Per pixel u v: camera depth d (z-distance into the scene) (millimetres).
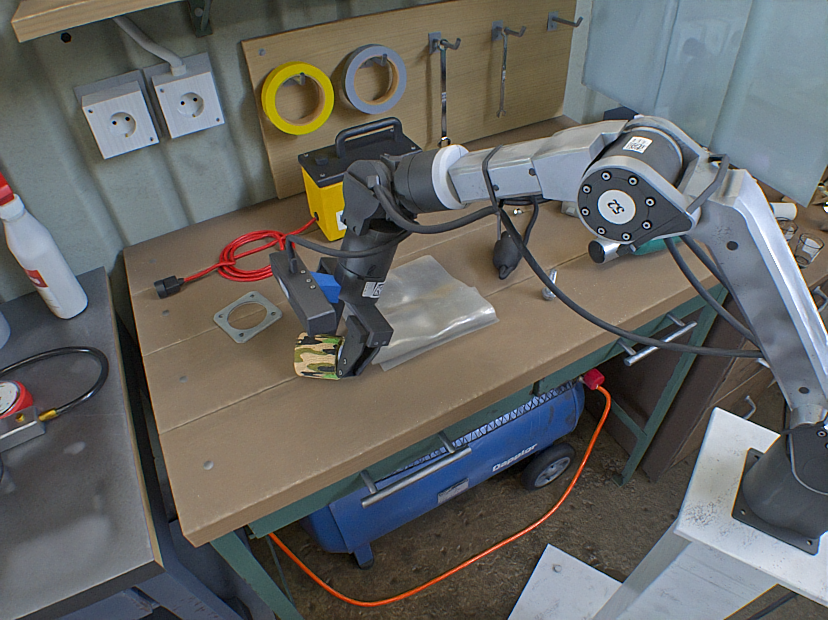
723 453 531
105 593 502
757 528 468
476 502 1425
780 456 437
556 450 1344
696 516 484
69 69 655
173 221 877
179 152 808
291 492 552
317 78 788
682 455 1355
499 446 1188
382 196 484
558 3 956
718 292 878
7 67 611
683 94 1341
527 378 657
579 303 724
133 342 958
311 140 891
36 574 488
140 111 694
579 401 1278
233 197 904
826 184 1070
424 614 1219
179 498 534
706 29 1153
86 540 517
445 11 860
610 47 1113
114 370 687
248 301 741
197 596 664
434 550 1333
